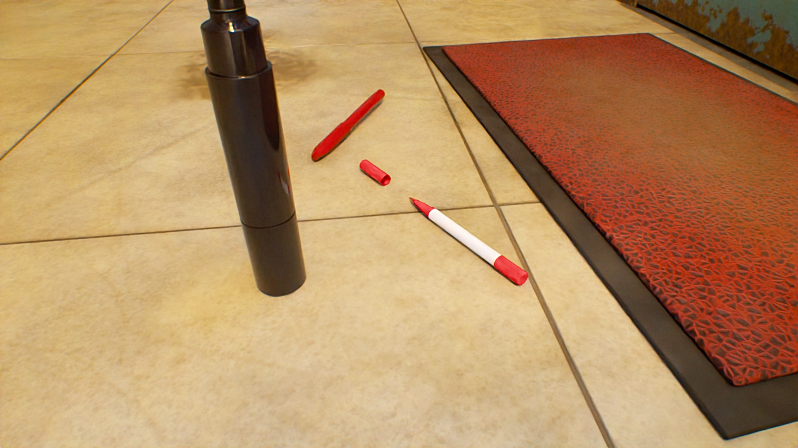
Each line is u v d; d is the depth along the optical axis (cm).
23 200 36.7
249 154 23.4
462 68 57.6
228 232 33.8
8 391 23.5
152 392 23.6
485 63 59.0
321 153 41.5
